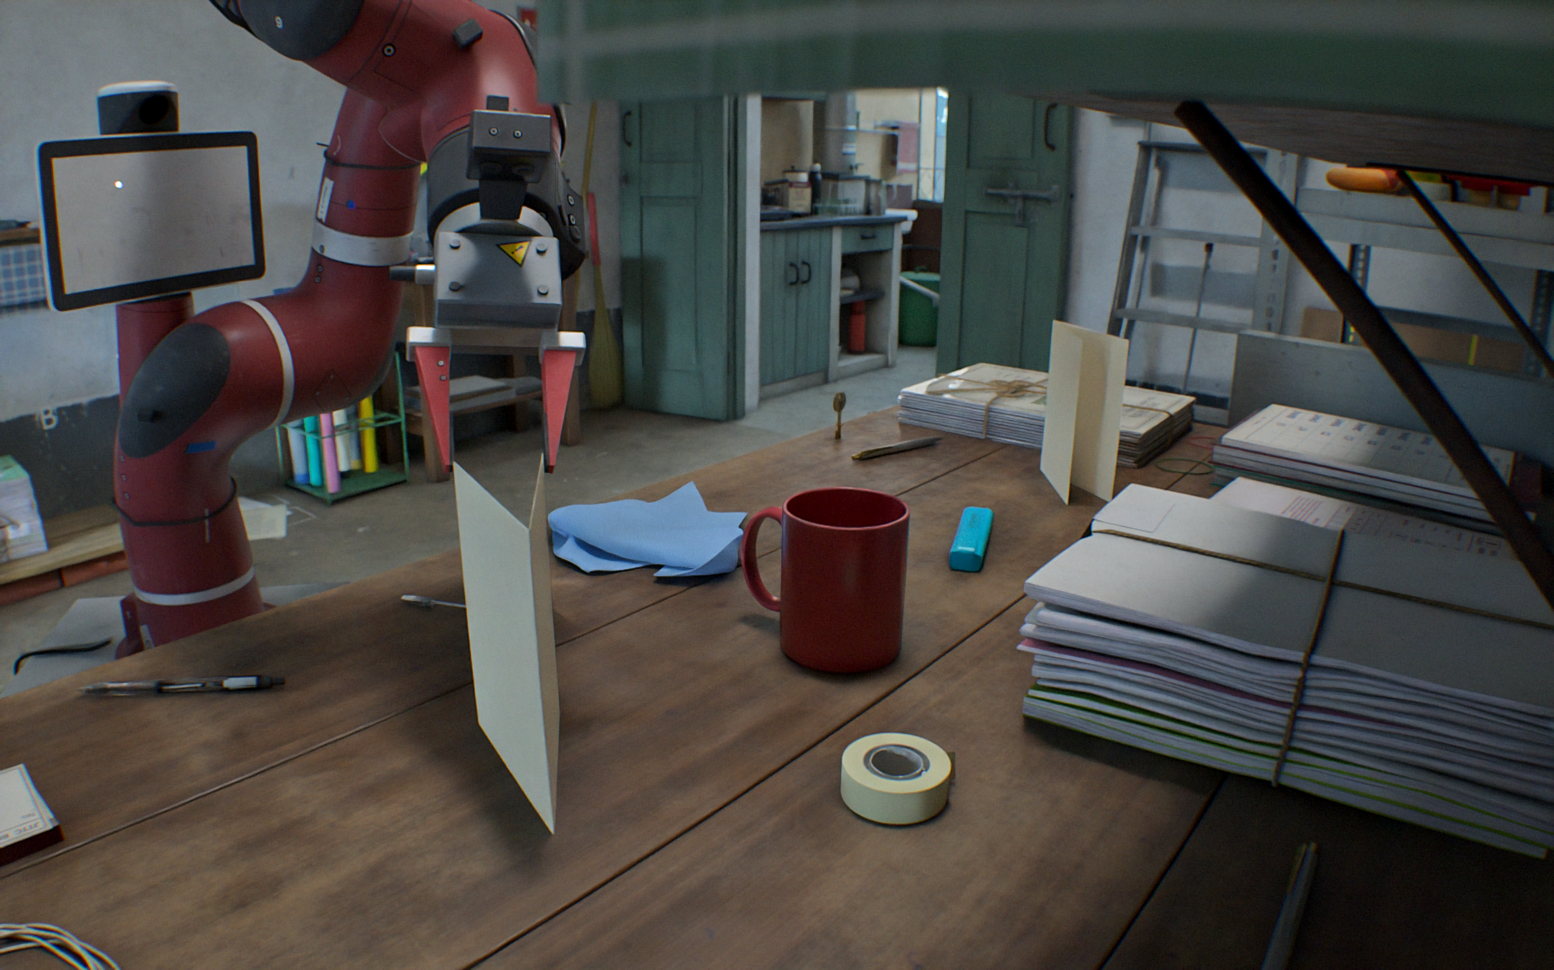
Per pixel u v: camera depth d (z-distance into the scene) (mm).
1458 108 93
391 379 3572
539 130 507
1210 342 2900
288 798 491
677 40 160
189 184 935
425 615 707
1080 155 3030
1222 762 514
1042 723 574
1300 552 598
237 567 1020
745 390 4308
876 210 5043
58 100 2555
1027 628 571
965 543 798
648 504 905
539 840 470
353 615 704
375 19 547
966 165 3226
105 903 399
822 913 424
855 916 422
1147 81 115
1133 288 2846
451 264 543
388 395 3575
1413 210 1088
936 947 402
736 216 4036
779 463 1069
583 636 682
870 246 5027
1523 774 411
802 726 575
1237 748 501
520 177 534
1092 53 118
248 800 486
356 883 432
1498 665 439
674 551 791
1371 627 492
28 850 422
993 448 1130
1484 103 91
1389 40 95
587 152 4035
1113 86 117
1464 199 1582
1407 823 458
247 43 2966
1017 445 1143
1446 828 445
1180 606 521
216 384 896
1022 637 681
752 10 150
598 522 810
